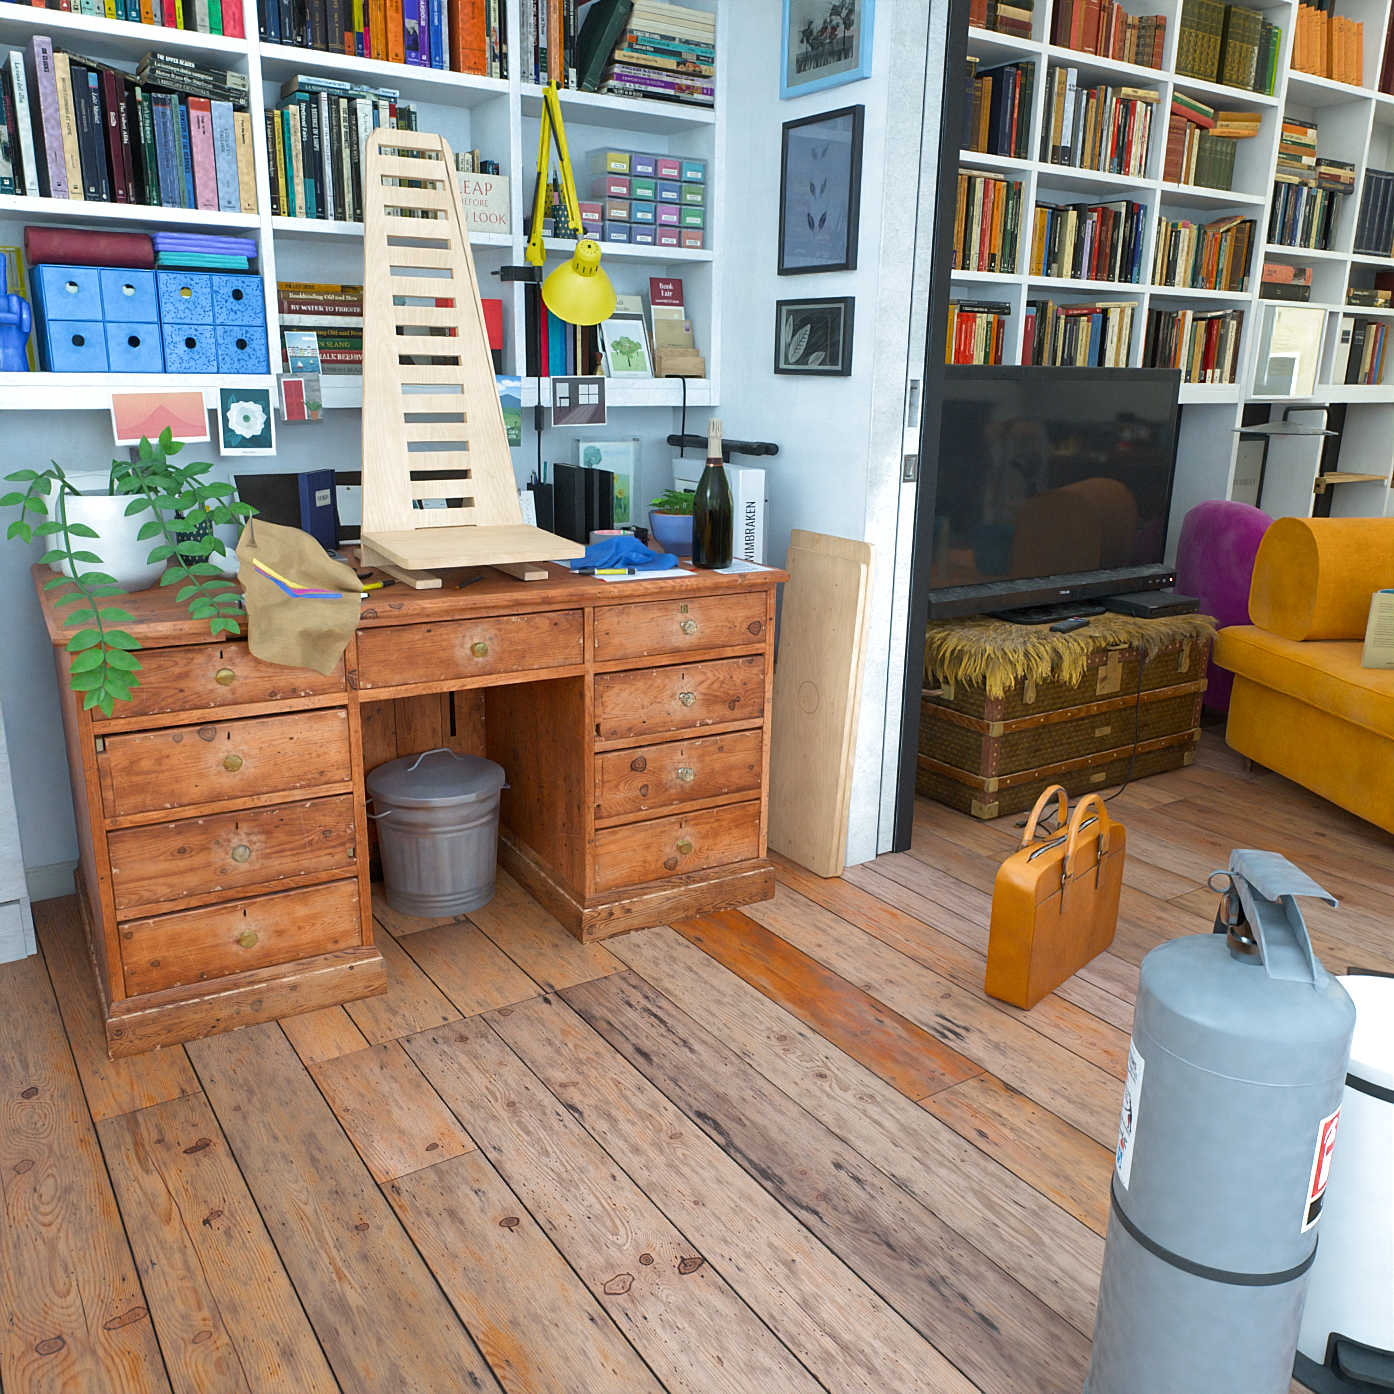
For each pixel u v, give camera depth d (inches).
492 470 99.21
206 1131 74.48
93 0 86.42
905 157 99.66
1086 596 139.58
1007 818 128.70
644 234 114.40
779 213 109.49
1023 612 137.48
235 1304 60.95
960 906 107.46
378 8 97.19
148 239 92.05
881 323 102.33
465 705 113.20
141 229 97.89
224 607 81.80
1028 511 134.74
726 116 115.44
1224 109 163.28
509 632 89.74
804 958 97.53
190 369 94.81
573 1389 56.27
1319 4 168.46
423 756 106.94
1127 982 94.63
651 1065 82.31
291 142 95.25
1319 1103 44.25
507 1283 62.66
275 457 108.28
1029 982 89.10
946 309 106.02
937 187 102.57
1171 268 157.31
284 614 80.11
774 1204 68.91
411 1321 60.08
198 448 104.53
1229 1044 43.90
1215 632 144.41
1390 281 189.40
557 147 102.71
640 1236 66.20
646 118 113.36
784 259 110.31
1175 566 167.51
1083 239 147.02
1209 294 162.03
